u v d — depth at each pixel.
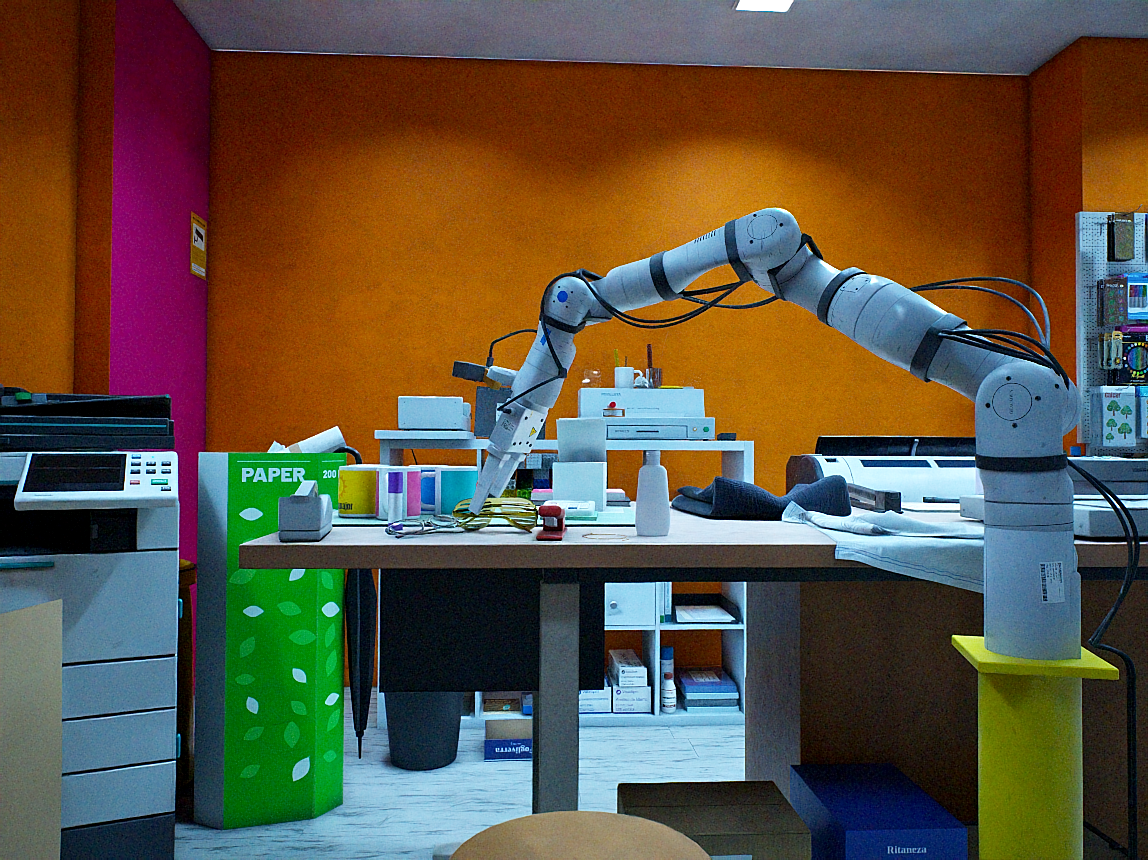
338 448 2.675
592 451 1.939
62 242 2.962
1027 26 3.723
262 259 3.976
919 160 4.166
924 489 3.297
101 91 3.039
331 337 3.986
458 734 3.032
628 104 4.089
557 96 4.070
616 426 3.440
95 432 2.008
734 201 4.109
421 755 2.925
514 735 3.247
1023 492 0.967
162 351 3.465
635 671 3.445
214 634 2.500
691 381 4.079
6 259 2.729
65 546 2.014
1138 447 3.752
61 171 2.957
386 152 4.018
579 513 1.626
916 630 1.792
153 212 3.372
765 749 2.024
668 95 4.101
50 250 2.909
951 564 1.288
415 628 1.739
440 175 4.031
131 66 3.176
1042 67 4.091
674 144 4.098
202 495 2.534
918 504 2.103
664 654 3.543
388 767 2.959
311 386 3.977
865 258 4.140
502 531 1.447
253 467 2.512
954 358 1.078
